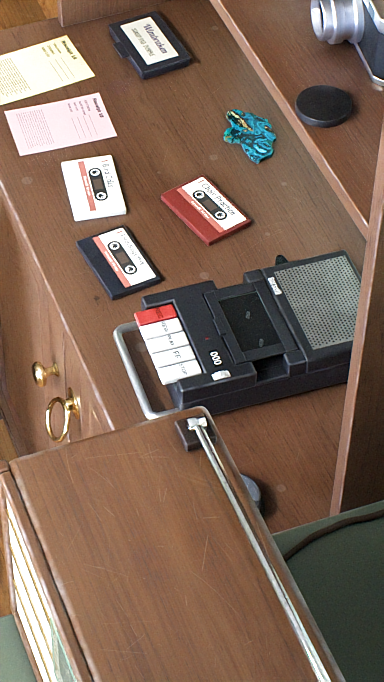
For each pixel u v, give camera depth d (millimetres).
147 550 1245
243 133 2155
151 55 2256
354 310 1866
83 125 2189
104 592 1222
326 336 1843
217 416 1852
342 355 1831
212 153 2142
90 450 1310
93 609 1212
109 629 1201
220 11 1682
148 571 1232
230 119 2175
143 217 2069
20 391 2546
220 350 1838
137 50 2265
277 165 2120
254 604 1209
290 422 1842
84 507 1274
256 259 2011
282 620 1198
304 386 1852
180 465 1296
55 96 2232
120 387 1887
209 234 2031
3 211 2290
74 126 2188
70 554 1246
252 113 2180
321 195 2080
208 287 1903
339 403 1856
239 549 1241
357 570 1475
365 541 1495
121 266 2002
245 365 1822
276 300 1885
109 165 2123
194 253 2023
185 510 1267
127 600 1216
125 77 2252
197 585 1222
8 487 1290
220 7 1679
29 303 2277
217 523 1258
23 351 2425
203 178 2098
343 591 1461
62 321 1963
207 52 2279
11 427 2723
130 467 1297
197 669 1175
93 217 2070
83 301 1979
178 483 1285
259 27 1646
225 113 2192
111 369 1906
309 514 1758
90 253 2020
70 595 1221
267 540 1246
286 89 1582
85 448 1312
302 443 1821
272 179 2104
